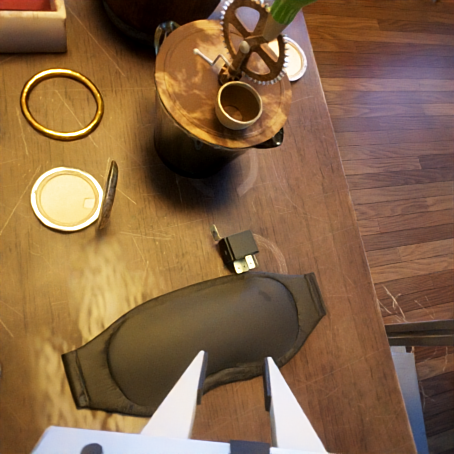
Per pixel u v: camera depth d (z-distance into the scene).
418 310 1.526
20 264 0.369
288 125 0.494
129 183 0.418
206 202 0.438
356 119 1.662
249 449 0.124
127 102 0.439
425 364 1.479
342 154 1.597
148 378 0.367
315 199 0.480
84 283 0.381
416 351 1.481
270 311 0.416
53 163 0.400
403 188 1.647
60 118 0.413
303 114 0.504
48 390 0.352
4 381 0.344
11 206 0.379
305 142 0.495
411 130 1.737
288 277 0.436
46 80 0.418
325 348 0.438
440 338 0.694
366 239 1.534
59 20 0.387
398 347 1.288
